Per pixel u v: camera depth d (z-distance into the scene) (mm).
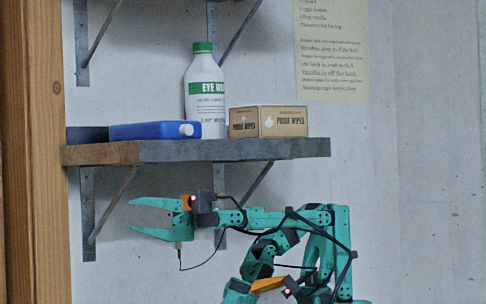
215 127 2152
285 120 2081
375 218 2522
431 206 2494
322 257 2040
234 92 2295
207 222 1802
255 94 2328
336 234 1797
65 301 2035
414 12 2519
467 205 2418
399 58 2556
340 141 2465
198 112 2151
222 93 2168
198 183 2235
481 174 2388
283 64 2375
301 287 2061
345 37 2481
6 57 2058
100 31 2027
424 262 2513
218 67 2175
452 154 2446
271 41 2357
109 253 2109
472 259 2411
